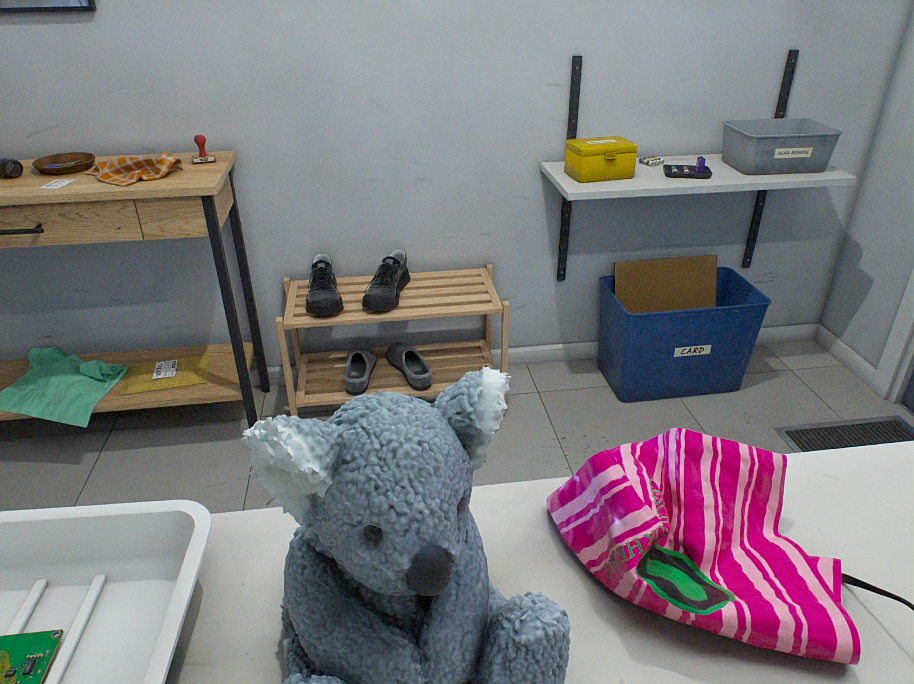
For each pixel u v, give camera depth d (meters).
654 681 0.413
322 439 0.328
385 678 0.367
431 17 1.814
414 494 0.328
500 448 2.002
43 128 1.816
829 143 1.886
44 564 0.484
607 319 2.204
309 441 0.323
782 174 1.927
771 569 0.460
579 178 1.863
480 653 0.396
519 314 2.313
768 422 2.100
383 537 0.330
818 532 0.516
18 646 0.426
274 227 2.040
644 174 1.937
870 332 2.254
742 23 1.936
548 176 1.979
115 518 0.478
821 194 2.246
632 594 0.435
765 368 2.367
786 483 0.563
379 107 1.910
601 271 2.274
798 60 2.012
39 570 0.483
